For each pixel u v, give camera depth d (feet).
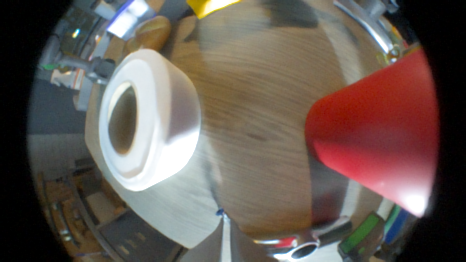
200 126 0.417
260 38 0.378
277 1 0.353
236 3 0.389
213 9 0.358
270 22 0.368
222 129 0.404
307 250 0.255
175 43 0.439
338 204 0.328
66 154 2.109
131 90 0.351
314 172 0.354
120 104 0.353
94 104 0.615
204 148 0.415
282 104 0.372
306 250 0.258
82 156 3.638
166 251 2.150
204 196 0.419
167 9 0.465
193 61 0.421
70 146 2.519
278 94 0.374
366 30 0.239
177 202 0.442
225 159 0.404
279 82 0.372
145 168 0.259
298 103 0.363
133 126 0.452
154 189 0.463
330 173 0.342
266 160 0.383
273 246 0.275
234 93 0.397
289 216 0.367
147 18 0.439
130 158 0.272
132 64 0.273
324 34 0.326
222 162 0.406
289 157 0.370
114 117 0.339
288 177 0.370
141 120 0.259
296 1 0.334
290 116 0.368
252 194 0.390
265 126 0.382
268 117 0.380
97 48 0.570
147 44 0.351
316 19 0.325
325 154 0.244
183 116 0.301
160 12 0.476
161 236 2.671
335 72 0.330
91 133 0.629
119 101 0.340
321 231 0.264
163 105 0.246
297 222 0.360
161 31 0.360
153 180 0.259
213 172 0.411
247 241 0.199
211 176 0.413
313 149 0.310
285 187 0.372
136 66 0.267
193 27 0.424
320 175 0.350
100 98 0.581
